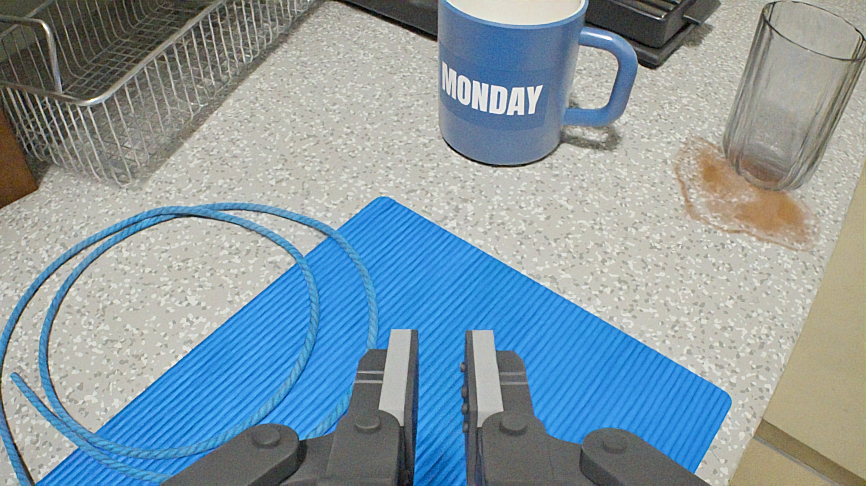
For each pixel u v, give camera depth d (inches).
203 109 17.28
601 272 13.50
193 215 14.59
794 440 45.91
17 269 13.49
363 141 16.29
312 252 13.61
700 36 20.12
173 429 10.88
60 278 13.33
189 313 12.77
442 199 14.92
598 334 12.25
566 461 4.81
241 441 4.72
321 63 18.69
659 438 10.79
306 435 10.70
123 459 10.45
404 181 15.32
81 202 14.91
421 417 11.13
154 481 10.09
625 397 11.34
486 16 15.78
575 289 13.21
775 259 13.73
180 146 16.24
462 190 15.12
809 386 38.90
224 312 12.80
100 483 10.13
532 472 4.42
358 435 4.82
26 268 13.51
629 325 12.61
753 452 47.95
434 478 10.38
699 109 17.39
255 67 18.61
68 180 15.44
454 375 11.68
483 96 14.17
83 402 11.35
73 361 11.94
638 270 13.54
